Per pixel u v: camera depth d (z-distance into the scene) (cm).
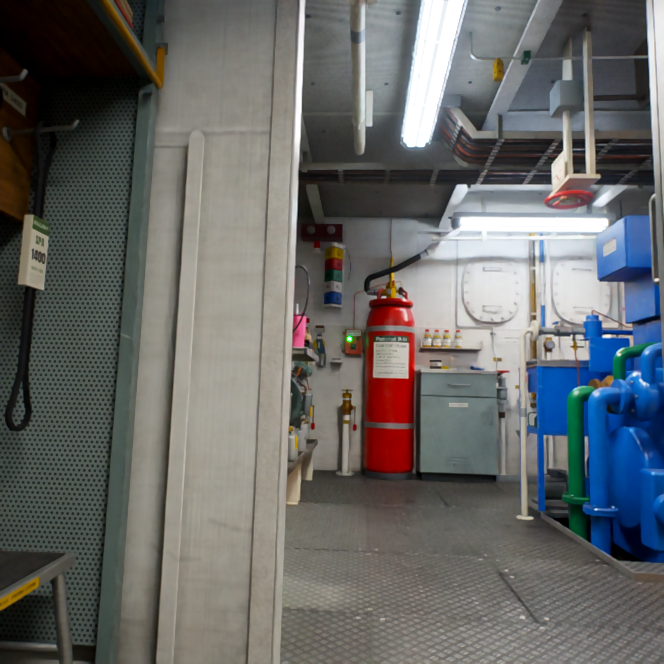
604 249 300.9
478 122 317.8
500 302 471.3
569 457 272.5
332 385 474.7
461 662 132.1
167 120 131.2
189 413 122.2
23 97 122.7
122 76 127.7
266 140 128.9
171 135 130.7
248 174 128.2
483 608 166.9
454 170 337.9
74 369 121.6
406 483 406.4
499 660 133.7
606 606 171.5
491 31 239.1
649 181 345.4
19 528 118.1
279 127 128.3
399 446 423.4
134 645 116.8
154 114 128.6
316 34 244.5
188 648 116.0
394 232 487.9
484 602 171.9
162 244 127.4
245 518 118.6
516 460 457.2
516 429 460.3
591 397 250.0
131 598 118.1
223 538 118.4
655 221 136.9
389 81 279.2
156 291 126.1
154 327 125.1
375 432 428.0
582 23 232.4
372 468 426.3
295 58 131.3
